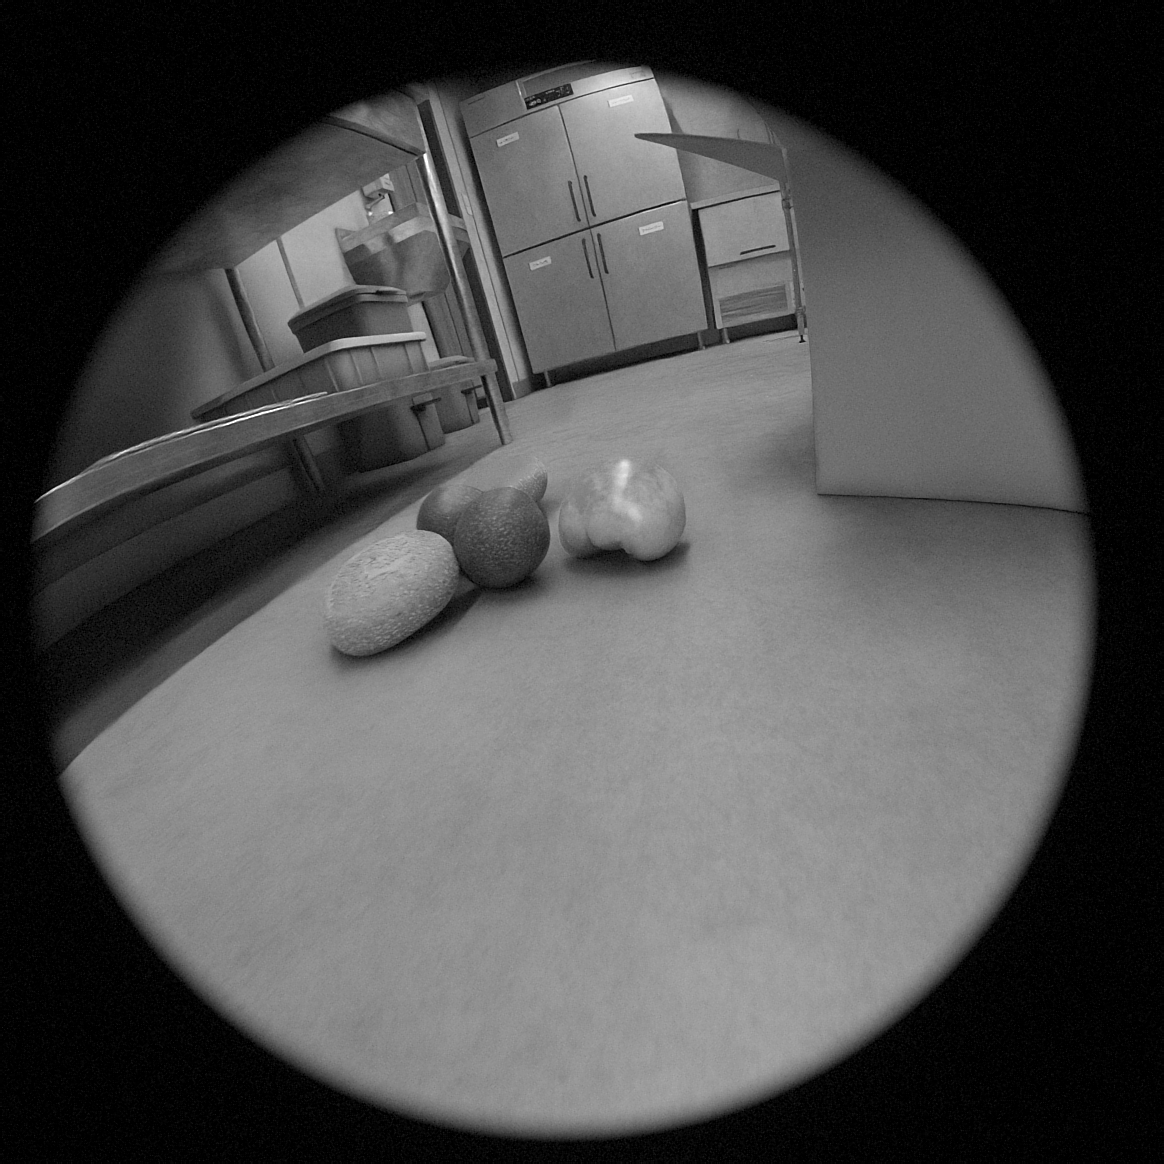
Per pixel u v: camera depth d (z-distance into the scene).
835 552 0.300
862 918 0.119
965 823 0.131
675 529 0.335
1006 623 0.199
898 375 0.303
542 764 0.207
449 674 0.292
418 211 1.465
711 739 0.194
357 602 0.319
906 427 0.316
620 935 0.135
